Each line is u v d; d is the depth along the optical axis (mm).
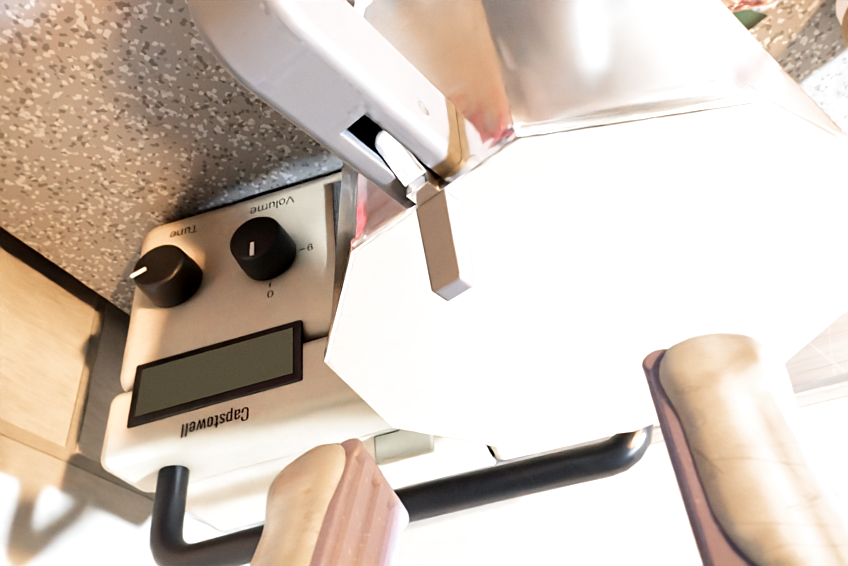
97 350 465
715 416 72
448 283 123
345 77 116
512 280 157
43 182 382
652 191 140
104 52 329
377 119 124
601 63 139
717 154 135
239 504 375
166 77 342
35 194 387
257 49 112
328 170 396
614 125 126
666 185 139
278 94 117
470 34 156
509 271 154
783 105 141
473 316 166
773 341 190
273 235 344
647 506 478
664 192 141
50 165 374
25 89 340
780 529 60
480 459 370
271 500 92
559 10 154
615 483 493
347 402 305
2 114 349
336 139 126
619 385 199
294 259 357
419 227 133
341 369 176
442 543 517
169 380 333
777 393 73
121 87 343
